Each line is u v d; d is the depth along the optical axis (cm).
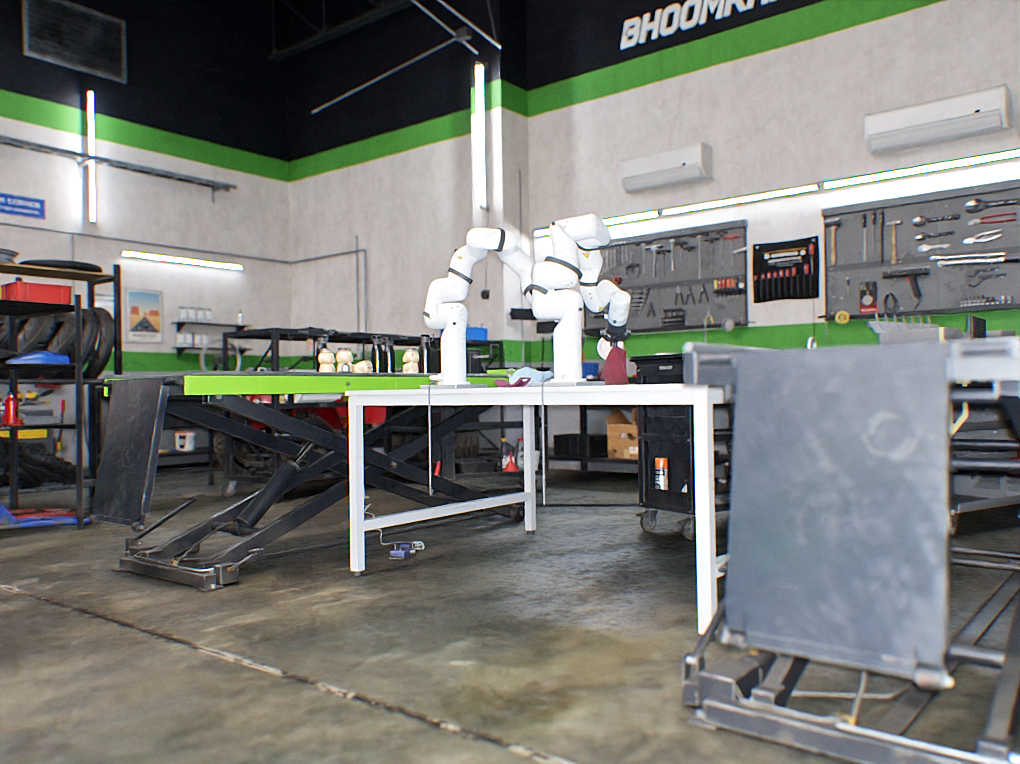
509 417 793.9
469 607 289.6
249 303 1015.9
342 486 389.1
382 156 956.7
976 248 580.9
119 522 326.6
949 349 150.1
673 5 724.8
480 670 224.1
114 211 890.6
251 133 1023.8
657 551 384.6
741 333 688.0
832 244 636.8
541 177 815.7
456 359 317.1
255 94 1029.7
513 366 800.3
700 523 248.0
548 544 406.0
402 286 936.4
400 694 207.4
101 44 882.2
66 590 328.0
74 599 313.0
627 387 262.2
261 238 1031.2
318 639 255.1
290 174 1062.7
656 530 441.9
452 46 889.1
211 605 299.3
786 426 162.8
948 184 593.7
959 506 411.7
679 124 723.4
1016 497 439.2
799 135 658.9
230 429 397.8
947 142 594.3
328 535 442.7
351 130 990.0
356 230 984.6
